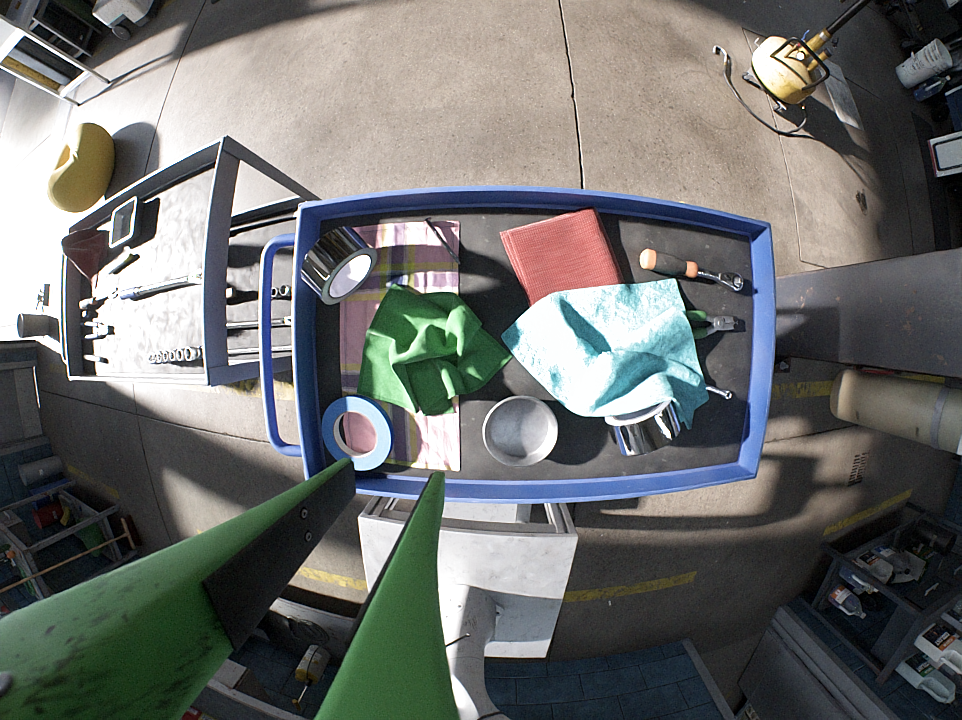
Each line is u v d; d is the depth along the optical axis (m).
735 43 1.110
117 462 1.497
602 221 0.462
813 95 1.107
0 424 1.103
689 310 0.468
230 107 1.245
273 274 0.809
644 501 1.367
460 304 0.447
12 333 1.489
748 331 0.467
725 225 0.444
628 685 1.205
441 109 1.239
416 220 0.470
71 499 1.347
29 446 1.326
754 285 0.461
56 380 1.482
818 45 0.684
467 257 0.473
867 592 1.019
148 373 0.493
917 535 1.082
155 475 1.475
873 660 0.673
